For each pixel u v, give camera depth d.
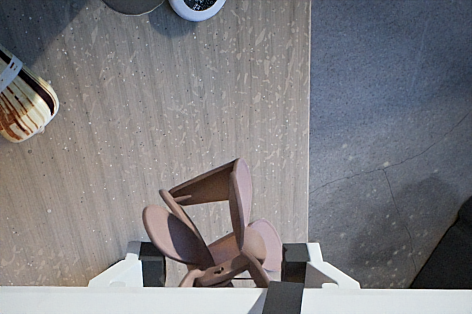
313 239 1.616
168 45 0.354
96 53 0.342
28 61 0.332
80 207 0.393
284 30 0.374
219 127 0.396
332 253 1.671
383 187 1.600
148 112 0.373
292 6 0.367
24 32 0.323
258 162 0.421
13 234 0.387
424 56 1.413
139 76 0.358
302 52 0.386
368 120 1.460
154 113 0.374
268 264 0.316
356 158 1.513
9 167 0.361
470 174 1.686
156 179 0.401
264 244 0.291
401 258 1.782
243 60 0.375
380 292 0.235
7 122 0.318
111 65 0.349
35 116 0.318
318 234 1.613
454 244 1.740
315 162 1.475
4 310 0.225
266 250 0.293
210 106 0.385
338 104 1.405
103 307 0.226
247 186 0.310
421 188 1.650
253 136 0.408
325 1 1.252
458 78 1.484
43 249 0.401
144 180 0.398
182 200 0.302
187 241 0.283
